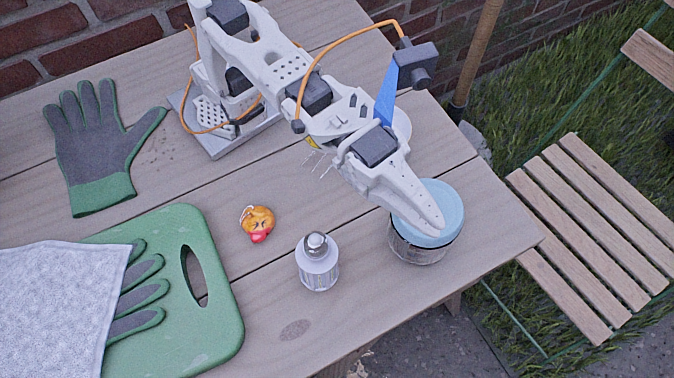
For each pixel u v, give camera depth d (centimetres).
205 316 56.4
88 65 88.4
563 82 170.6
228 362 56.6
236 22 47.4
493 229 64.2
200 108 69.5
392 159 36.5
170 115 73.4
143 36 89.1
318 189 67.2
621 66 172.4
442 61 150.3
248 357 56.8
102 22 83.0
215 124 68.5
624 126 161.6
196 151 70.3
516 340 129.4
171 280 58.4
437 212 35.5
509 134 160.4
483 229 64.2
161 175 68.5
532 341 122.4
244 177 68.2
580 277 90.5
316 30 81.4
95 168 68.1
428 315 133.5
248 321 58.8
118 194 65.9
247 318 59.0
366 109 40.6
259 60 44.0
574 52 168.4
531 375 120.4
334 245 54.9
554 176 100.6
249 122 64.7
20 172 69.2
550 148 103.8
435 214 35.4
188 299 57.3
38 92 75.7
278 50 44.8
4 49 77.8
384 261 62.2
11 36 76.7
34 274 57.0
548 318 127.6
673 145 150.4
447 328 131.8
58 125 70.7
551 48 172.4
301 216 65.3
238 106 60.1
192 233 61.3
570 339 129.4
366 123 39.6
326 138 39.6
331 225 64.7
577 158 102.8
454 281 60.9
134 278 57.3
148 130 71.0
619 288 89.4
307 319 58.9
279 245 63.4
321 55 42.2
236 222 65.0
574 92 163.9
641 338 130.1
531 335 130.0
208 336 55.3
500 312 132.9
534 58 172.4
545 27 165.7
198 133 67.2
